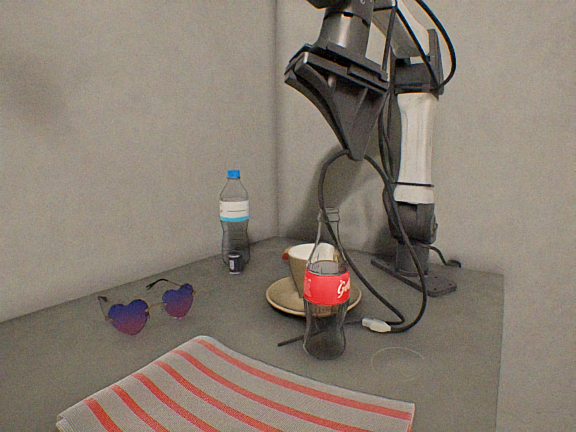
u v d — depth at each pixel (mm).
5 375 261
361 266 643
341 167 767
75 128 435
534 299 526
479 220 586
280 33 802
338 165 772
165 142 591
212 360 317
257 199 836
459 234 618
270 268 641
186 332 392
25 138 369
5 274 363
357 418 235
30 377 260
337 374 310
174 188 623
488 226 576
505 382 576
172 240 632
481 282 521
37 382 254
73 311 415
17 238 375
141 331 384
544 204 494
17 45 344
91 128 460
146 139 555
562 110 444
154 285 543
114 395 233
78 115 435
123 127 511
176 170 622
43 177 401
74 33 398
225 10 651
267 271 624
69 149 433
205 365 307
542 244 506
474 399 243
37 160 390
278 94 844
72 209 451
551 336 507
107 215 508
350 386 289
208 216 706
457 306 441
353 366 322
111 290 508
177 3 544
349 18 290
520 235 534
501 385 582
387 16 376
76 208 457
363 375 305
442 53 565
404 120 512
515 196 531
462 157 588
